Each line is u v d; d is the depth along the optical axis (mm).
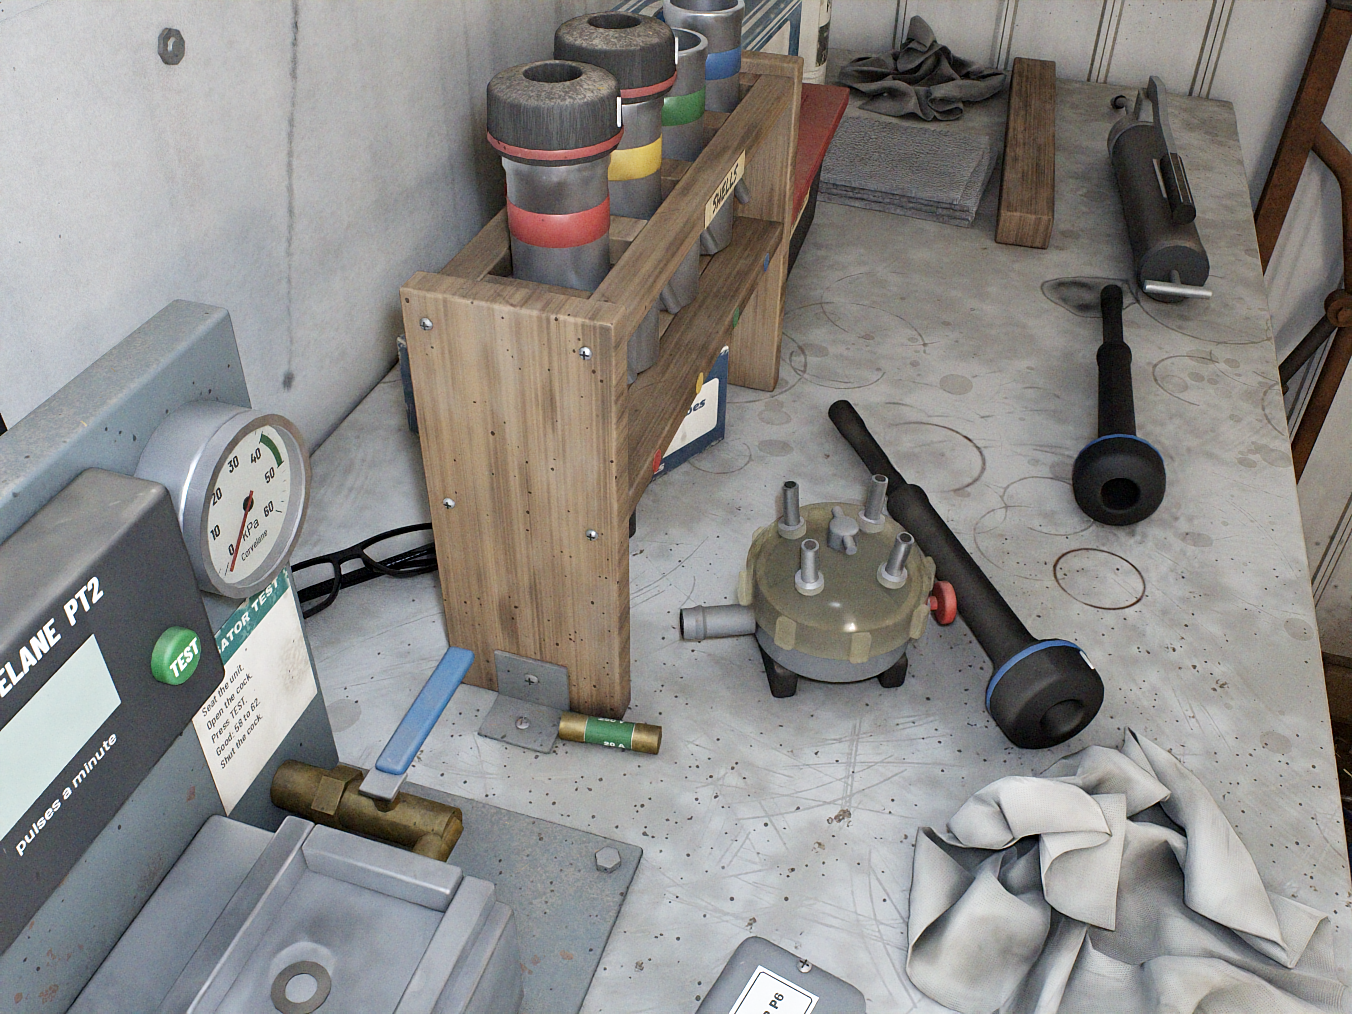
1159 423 856
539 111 471
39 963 402
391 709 633
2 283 530
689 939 532
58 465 367
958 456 819
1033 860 537
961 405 868
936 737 626
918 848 558
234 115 665
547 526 556
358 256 827
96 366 403
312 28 718
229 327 438
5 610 324
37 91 526
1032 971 517
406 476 790
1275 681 660
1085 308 983
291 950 442
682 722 631
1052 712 618
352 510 762
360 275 835
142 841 448
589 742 613
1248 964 514
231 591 423
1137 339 947
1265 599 712
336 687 645
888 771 608
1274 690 654
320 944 444
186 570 388
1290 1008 494
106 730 364
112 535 352
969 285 1010
